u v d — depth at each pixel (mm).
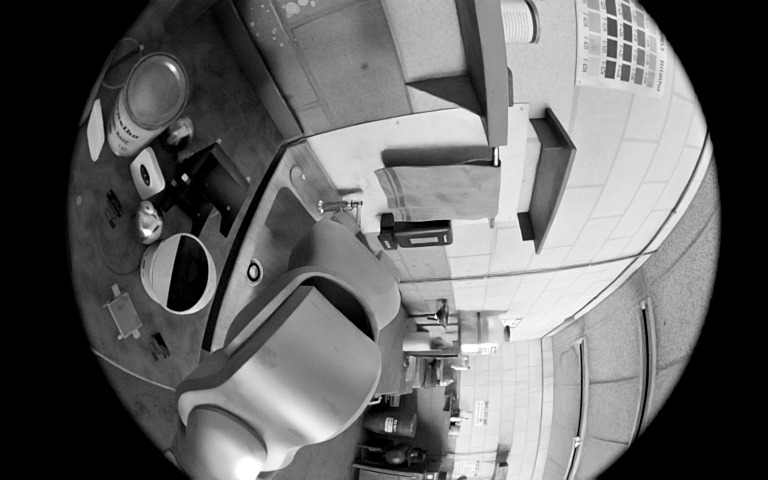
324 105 565
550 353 2893
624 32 249
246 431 56
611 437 777
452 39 409
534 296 1539
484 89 312
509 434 2364
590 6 245
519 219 801
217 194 311
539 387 2654
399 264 1227
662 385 498
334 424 60
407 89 519
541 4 296
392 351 1220
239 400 58
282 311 71
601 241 931
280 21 380
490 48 251
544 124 500
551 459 1700
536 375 2780
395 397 3062
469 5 235
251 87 487
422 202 688
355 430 2399
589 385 1578
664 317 752
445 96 428
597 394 1363
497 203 673
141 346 195
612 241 922
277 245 865
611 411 1003
